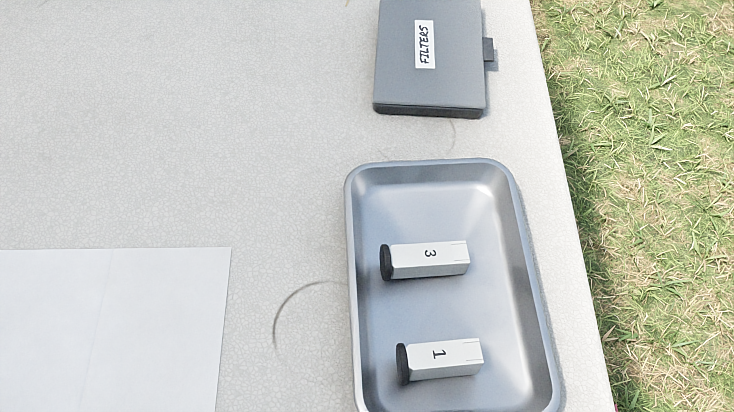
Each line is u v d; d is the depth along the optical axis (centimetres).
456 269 38.0
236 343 37.1
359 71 48.4
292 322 37.8
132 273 39.4
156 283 39.0
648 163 134.9
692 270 121.7
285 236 40.8
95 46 49.7
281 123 45.7
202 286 38.9
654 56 149.0
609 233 125.3
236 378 36.0
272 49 49.6
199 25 51.0
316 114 46.2
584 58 151.0
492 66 48.7
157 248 40.3
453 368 34.0
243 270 39.6
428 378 35.1
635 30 154.1
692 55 151.6
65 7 52.0
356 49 49.6
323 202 42.2
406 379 33.8
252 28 50.8
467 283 38.6
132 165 43.7
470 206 41.5
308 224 41.3
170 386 35.7
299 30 50.7
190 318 37.8
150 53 49.3
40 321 37.7
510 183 40.4
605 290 119.4
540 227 41.3
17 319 37.7
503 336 36.8
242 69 48.5
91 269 39.5
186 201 42.2
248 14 51.7
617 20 157.9
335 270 39.6
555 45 153.2
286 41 50.1
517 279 38.1
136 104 46.6
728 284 120.2
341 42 50.0
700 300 118.3
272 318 37.9
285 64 48.8
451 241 38.1
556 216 41.7
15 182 43.0
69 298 38.5
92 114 46.1
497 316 37.5
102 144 44.7
